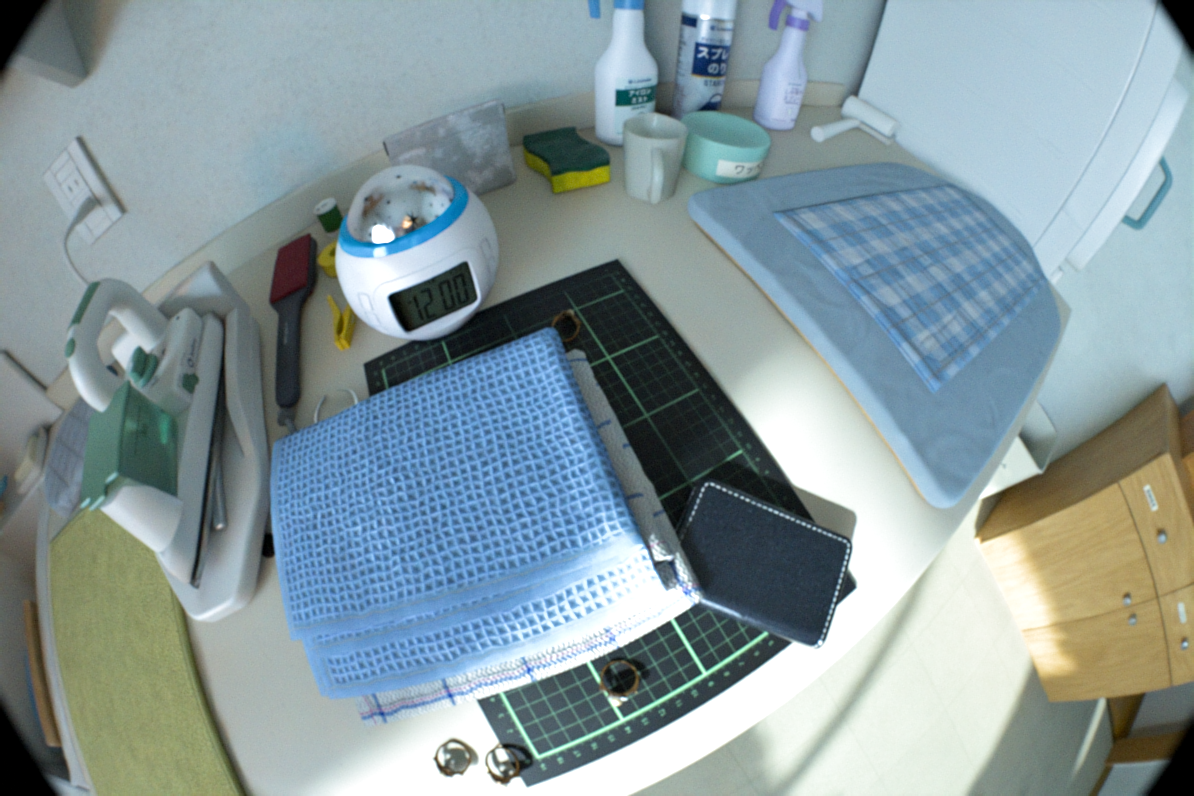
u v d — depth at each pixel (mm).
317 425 232
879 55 476
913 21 371
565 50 377
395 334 253
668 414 258
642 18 316
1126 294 443
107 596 149
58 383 218
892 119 485
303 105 280
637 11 307
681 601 179
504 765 153
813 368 280
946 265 312
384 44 278
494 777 142
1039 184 337
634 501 206
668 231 355
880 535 216
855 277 289
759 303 311
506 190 391
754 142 369
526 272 326
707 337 293
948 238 339
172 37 127
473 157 349
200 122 215
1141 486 336
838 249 308
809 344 286
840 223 329
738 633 190
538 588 185
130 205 209
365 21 246
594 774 152
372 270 212
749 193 351
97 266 212
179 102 183
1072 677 463
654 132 467
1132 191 194
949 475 207
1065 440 758
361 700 159
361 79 295
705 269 329
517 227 357
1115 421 550
